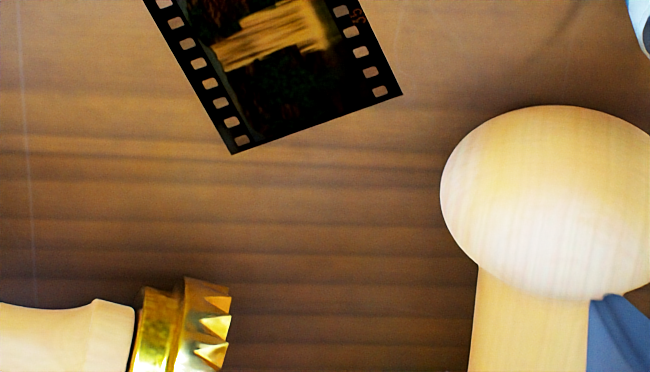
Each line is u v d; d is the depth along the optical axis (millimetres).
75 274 327
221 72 298
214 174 313
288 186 315
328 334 339
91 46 294
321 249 325
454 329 340
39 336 300
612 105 305
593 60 299
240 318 336
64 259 324
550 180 274
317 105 303
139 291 318
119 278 328
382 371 346
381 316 337
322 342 341
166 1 288
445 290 333
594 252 270
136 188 314
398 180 315
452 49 297
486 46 296
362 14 291
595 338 136
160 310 302
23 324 302
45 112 302
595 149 279
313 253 326
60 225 319
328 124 306
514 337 294
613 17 293
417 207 319
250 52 295
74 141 307
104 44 294
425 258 327
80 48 294
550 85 302
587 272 271
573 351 294
